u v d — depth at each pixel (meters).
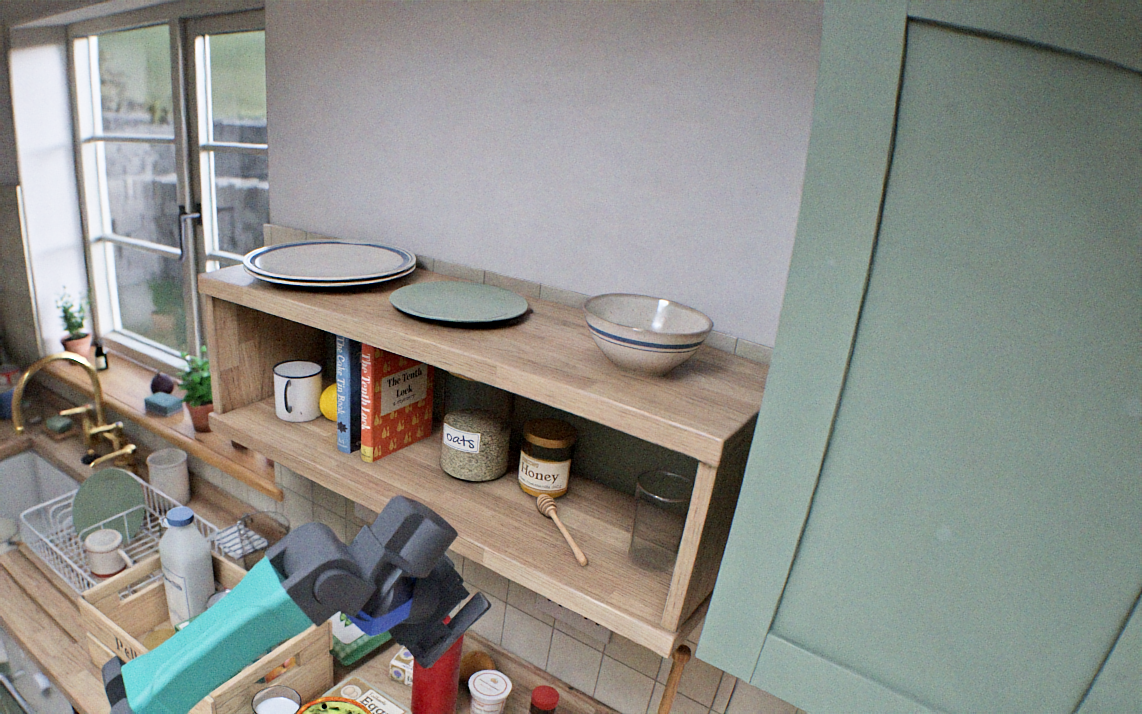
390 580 0.751
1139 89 0.341
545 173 1.049
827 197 0.536
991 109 0.426
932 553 0.578
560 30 0.941
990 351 0.492
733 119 0.837
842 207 0.531
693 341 0.810
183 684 0.718
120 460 2.154
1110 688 0.478
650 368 0.843
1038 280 0.447
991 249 0.465
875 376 0.568
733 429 0.744
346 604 0.726
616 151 0.962
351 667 1.476
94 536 1.646
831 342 0.578
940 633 0.591
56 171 2.272
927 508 0.570
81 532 1.688
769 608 0.704
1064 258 0.427
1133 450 0.429
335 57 1.221
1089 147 0.384
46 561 1.729
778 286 0.880
